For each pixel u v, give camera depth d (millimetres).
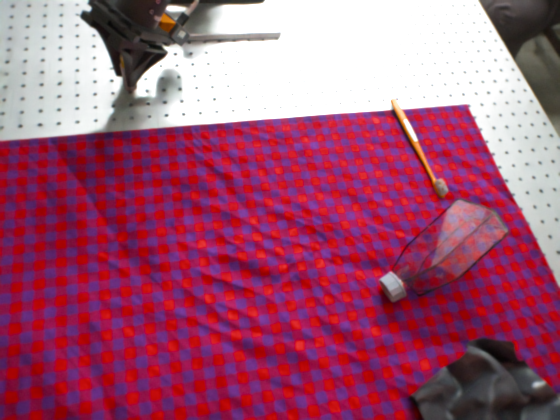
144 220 579
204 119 670
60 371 483
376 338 546
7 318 501
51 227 558
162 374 495
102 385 482
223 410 486
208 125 664
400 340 549
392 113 724
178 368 500
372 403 510
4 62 671
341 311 556
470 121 738
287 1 822
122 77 687
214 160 636
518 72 814
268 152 655
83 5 749
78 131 631
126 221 575
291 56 756
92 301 522
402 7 858
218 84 705
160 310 528
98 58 698
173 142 642
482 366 510
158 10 563
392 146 691
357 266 588
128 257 553
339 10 829
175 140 644
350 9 835
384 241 611
